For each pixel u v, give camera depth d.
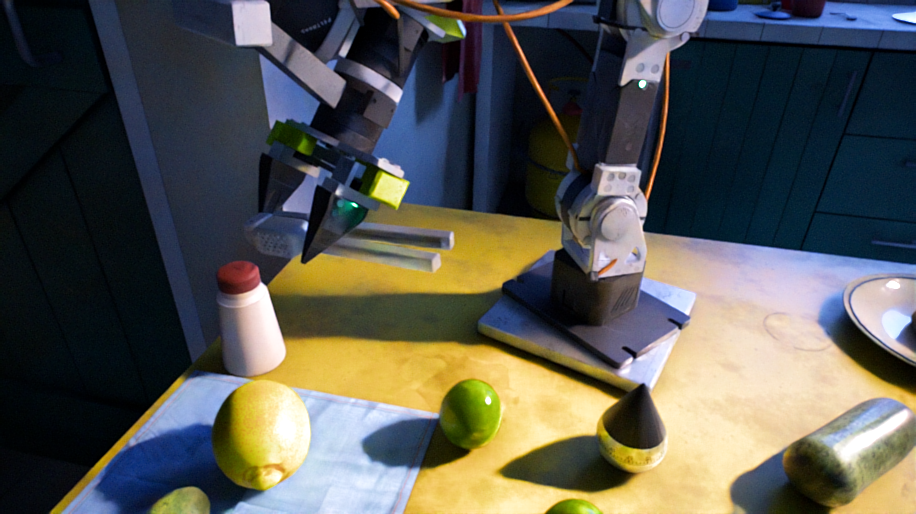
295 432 0.456
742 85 1.726
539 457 0.508
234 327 0.558
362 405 0.554
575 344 0.616
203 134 0.809
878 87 1.652
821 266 0.802
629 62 0.504
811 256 0.825
